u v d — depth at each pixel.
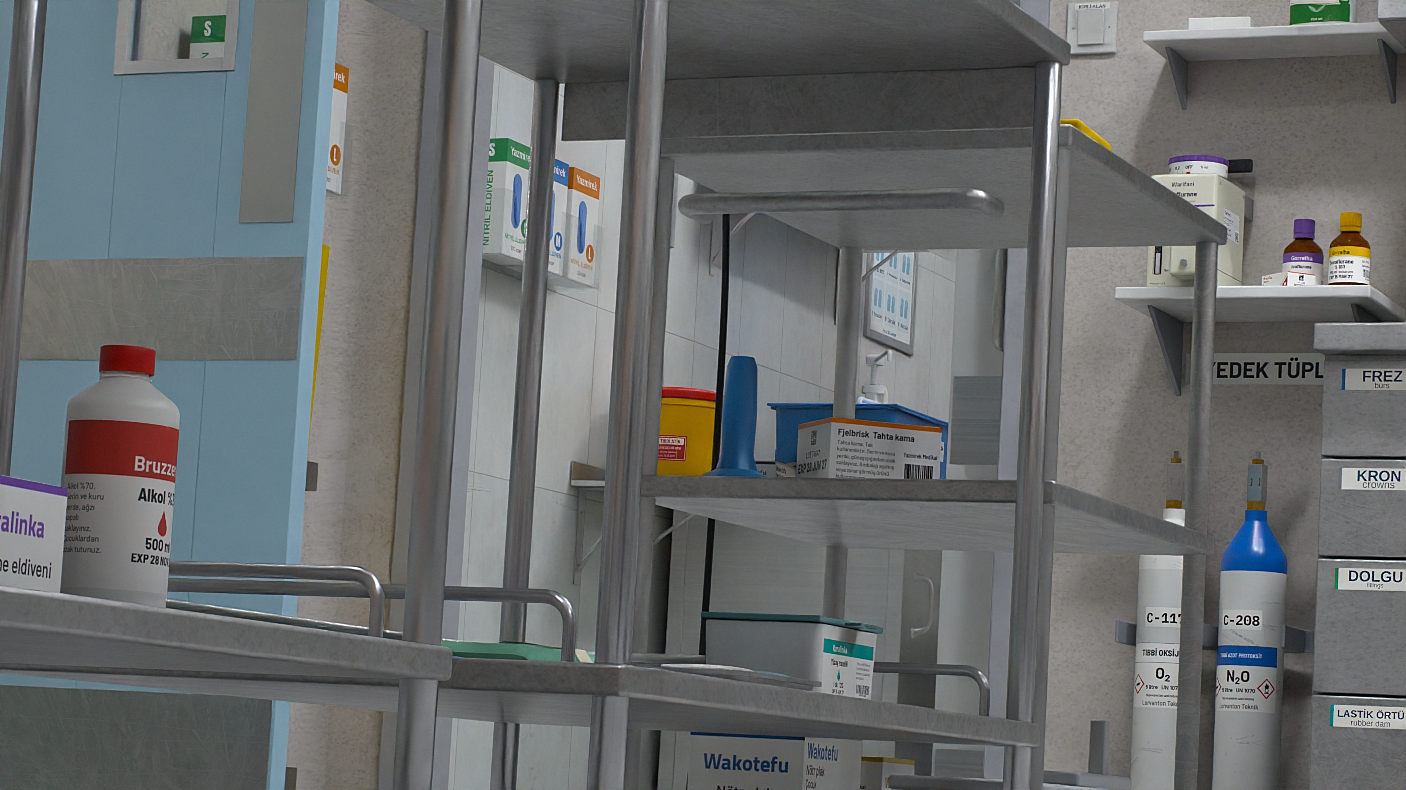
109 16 5.211
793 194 3.363
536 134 3.437
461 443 6.258
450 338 2.266
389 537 6.159
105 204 5.171
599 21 3.177
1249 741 5.347
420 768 2.233
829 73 3.343
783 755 3.415
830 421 3.485
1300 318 5.514
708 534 3.754
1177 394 5.610
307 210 5.030
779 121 3.359
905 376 8.955
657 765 7.573
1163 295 5.396
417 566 2.248
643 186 2.413
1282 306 5.401
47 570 2.019
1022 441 3.196
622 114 3.427
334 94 6.100
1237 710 5.358
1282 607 5.392
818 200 3.349
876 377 8.190
